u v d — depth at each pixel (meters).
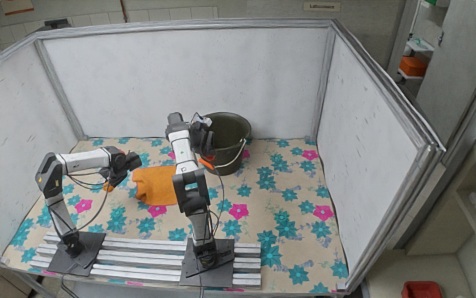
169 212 1.250
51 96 1.429
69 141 1.608
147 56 1.348
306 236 1.132
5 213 1.111
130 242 1.093
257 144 1.609
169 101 1.514
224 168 1.368
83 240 1.088
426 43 3.055
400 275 0.933
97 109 1.573
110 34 1.275
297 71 1.358
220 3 1.711
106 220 1.221
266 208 1.251
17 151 1.195
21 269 1.023
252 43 1.281
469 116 2.196
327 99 1.376
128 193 1.346
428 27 3.033
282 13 1.568
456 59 2.352
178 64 1.366
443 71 2.578
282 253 1.078
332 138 1.285
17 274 1.105
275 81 1.404
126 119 1.620
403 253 0.999
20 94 1.207
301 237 1.130
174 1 1.716
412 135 0.552
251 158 1.516
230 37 1.265
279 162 1.484
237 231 1.163
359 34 1.573
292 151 1.551
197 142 1.012
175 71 1.393
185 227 1.186
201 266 0.990
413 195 0.574
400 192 0.596
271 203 1.272
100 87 1.471
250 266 1.000
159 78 1.424
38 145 1.341
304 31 1.228
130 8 1.755
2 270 1.412
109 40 1.296
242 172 1.434
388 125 0.728
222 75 1.396
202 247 0.927
